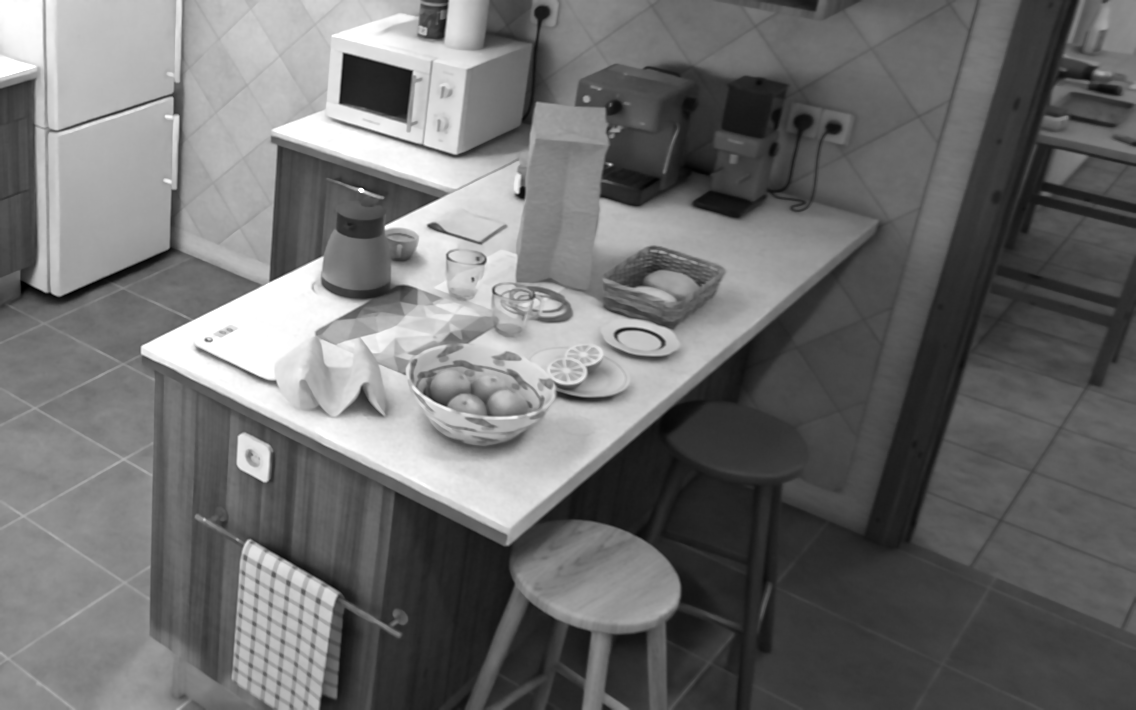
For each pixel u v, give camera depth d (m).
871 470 3.607
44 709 3.059
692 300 2.857
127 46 4.711
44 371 4.450
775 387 3.724
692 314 2.902
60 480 3.881
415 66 3.759
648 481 3.439
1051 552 3.612
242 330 2.793
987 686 3.150
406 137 3.851
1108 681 3.168
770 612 3.189
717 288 2.964
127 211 4.981
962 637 3.303
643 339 2.793
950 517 3.752
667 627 3.328
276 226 4.106
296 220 4.040
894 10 3.237
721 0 3.208
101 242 4.928
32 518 3.715
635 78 3.472
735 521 3.727
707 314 2.913
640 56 3.725
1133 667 3.212
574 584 2.486
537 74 3.968
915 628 3.332
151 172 5.013
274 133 3.962
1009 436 4.134
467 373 2.571
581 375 2.593
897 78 3.276
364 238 2.928
